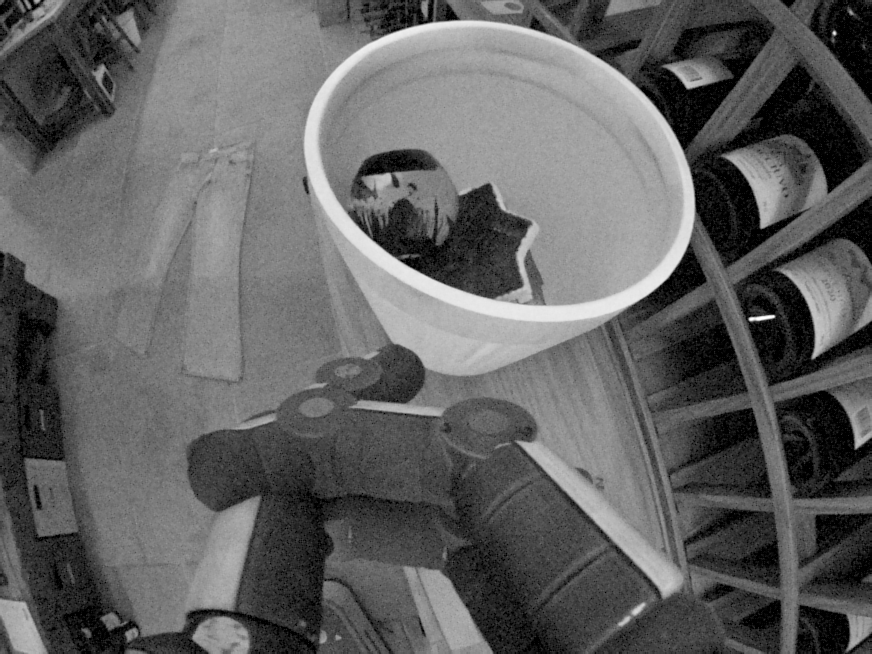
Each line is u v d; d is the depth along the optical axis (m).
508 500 0.069
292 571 0.068
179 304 1.350
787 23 0.119
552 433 0.440
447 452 0.084
